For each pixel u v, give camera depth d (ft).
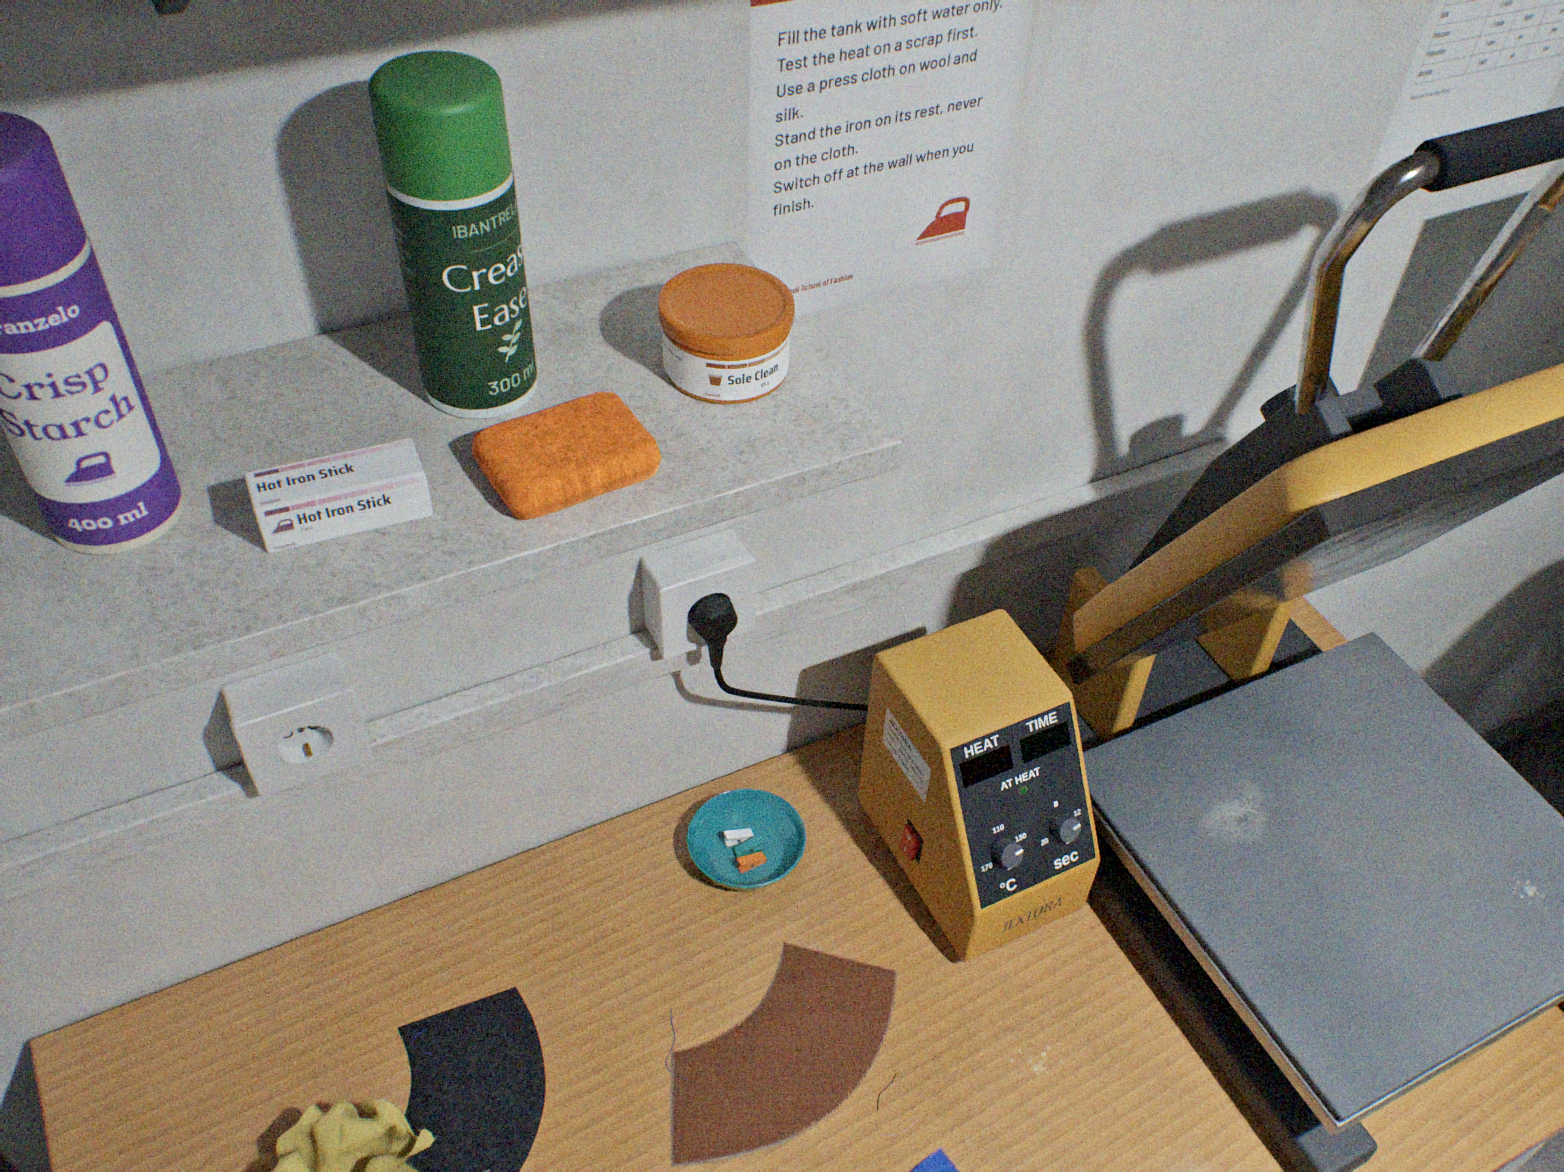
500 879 4.287
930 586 4.512
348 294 2.851
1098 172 3.642
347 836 3.957
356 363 2.809
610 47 2.770
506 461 2.539
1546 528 6.604
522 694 3.784
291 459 2.606
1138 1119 3.922
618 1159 3.739
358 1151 3.676
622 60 2.800
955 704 3.887
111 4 2.303
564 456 2.562
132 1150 3.661
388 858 4.109
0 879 3.329
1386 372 4.965
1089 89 3.440
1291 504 3.004
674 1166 3.738
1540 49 4.178
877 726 4.154
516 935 4.163
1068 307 3.936
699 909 4.268
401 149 2.323
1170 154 3.726
